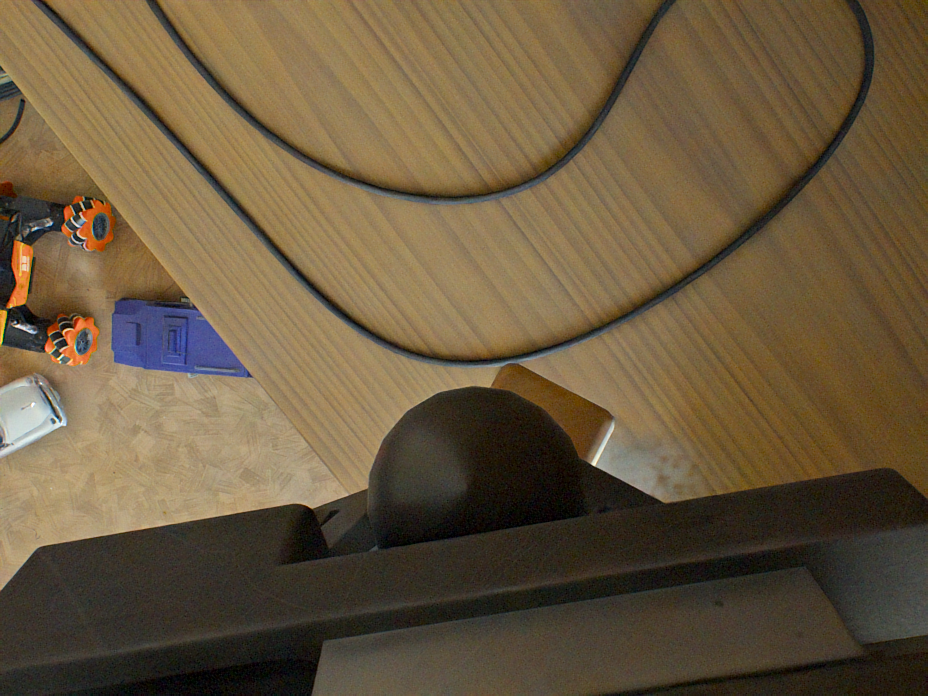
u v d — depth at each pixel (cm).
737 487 26.7
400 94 24.8
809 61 24.8
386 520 7.6
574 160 25.1
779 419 26.4
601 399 26.2
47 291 104.5
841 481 5.2
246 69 24.6
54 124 24.8
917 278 25.8
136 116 24.8
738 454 26.5
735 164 25.2
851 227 25.5
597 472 10.0
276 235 25.3
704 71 24.8
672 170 25.2
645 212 25.4
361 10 24.4
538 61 24.7
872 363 26.2
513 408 7.8
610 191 25.3
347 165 25.1
